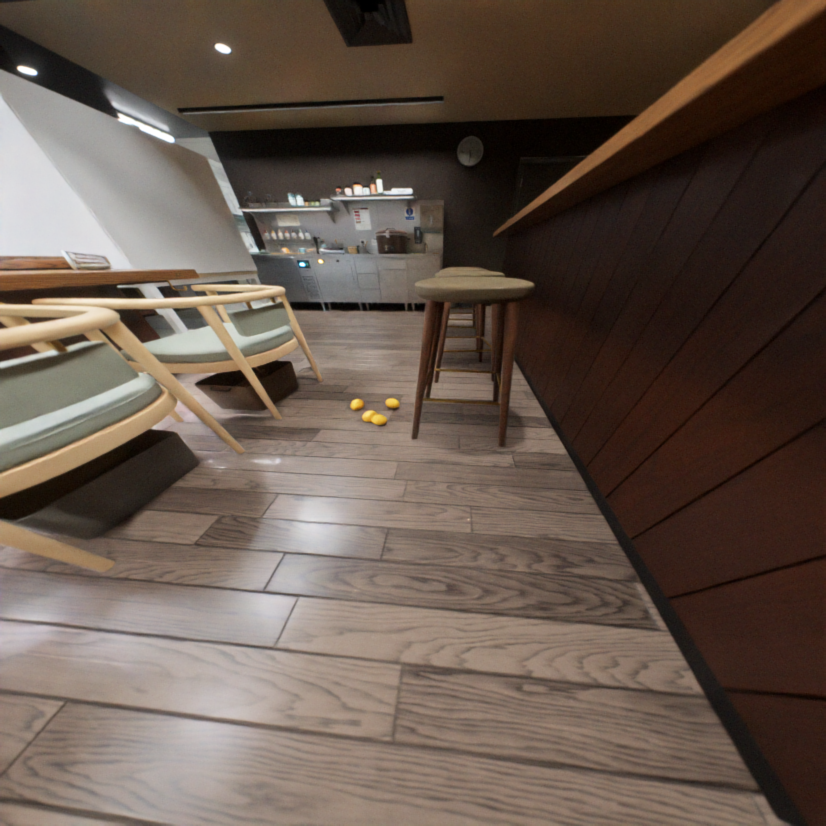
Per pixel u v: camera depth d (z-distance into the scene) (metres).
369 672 0.435
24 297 0.986
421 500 0.747
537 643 0.467
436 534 0.654
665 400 0.499
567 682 0.426
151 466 0.730
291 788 0.339
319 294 3.480
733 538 0.368
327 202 3.058
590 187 0.731
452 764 0.355
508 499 0.750
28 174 1.015
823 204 0.298
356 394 1.344
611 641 0.470
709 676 0.409
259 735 0.377
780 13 0.245
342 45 1.720
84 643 0.468
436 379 1.449
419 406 0.892
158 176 1.332
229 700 0.407
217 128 2.792
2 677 0.430
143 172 1.268
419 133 2.743
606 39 1.675
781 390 0.325
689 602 0.427
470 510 0.721
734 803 0.330
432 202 3.146
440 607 0.516
